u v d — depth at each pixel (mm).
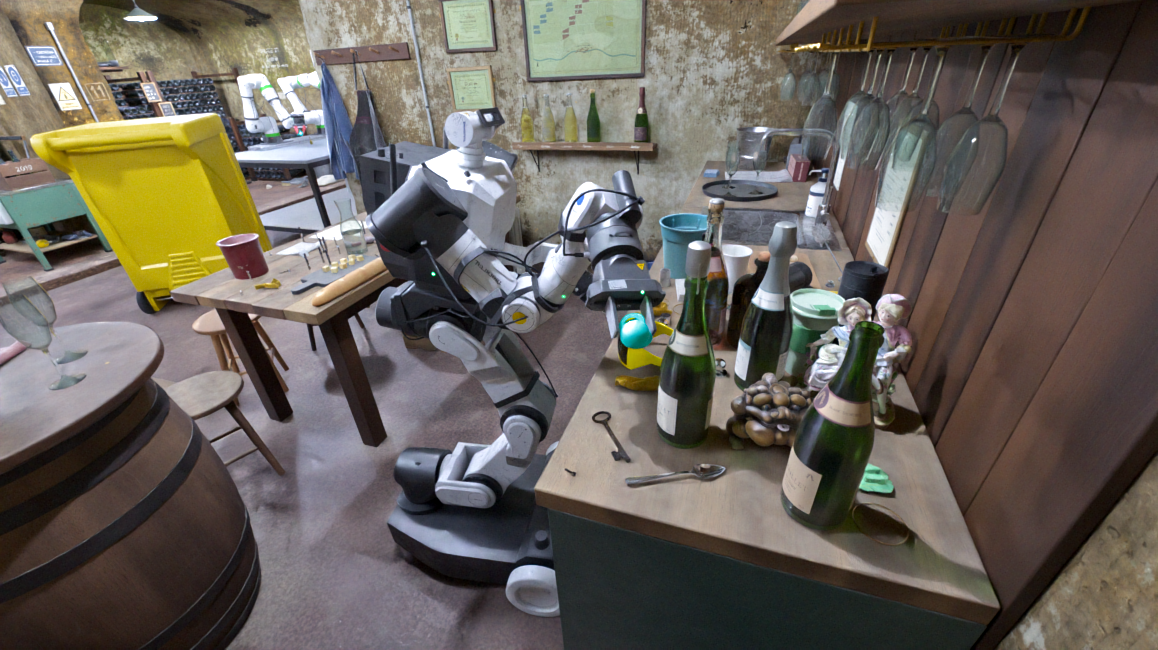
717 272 937
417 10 3020
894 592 566
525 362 1341
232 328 2020
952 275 772
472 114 949
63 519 958
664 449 767
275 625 1436
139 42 6790
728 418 825
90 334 1237
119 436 1057
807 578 607
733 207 1948
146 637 1130
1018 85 646
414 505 1584
